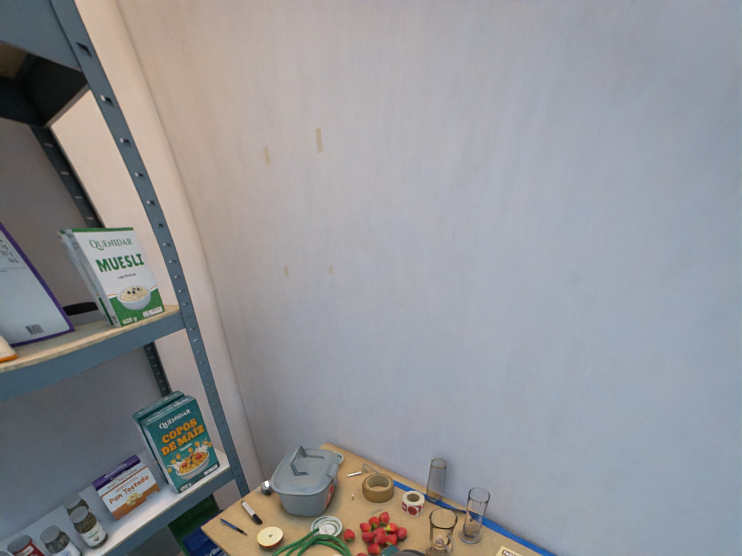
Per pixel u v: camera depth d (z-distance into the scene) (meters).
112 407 1.251
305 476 1.085
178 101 0.872
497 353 0.764
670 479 0.639
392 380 1.038
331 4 0.566
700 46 0.387
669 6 0.388
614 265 0.503
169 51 0.816
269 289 1.106
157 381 1.323
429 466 1.162
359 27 0.554
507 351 0.743
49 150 0.826
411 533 1.091
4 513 1.099
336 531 1.101
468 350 0.810
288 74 0.658
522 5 0.443
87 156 0.885
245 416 1.811
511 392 0.805
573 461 0.796
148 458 1.379
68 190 0.863
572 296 0.571
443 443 1.062
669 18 0.391
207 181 0.961
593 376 0.639
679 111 0.408
